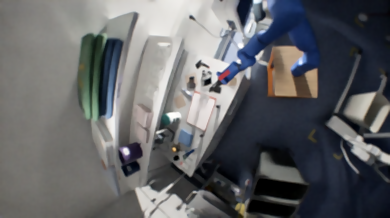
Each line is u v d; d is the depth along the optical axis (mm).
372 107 513
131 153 766
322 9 677
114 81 351
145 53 630
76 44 310
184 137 1136
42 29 156
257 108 1536
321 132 1103
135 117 713
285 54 641
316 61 353
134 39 535
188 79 997
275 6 168
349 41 615
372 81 539
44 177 356
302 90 637
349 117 737
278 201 792
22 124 214
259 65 1390
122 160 798
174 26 664
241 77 772
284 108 1340
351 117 698
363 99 543
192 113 1044
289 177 784
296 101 1235
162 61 571
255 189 975
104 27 368
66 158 484
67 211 548
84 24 287
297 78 639
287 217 786
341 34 654
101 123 521
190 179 2020
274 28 221
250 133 1657
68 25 235
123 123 806
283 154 1218
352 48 619
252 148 1680
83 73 286
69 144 482
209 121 978
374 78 509
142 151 851
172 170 2084
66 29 238
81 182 638
